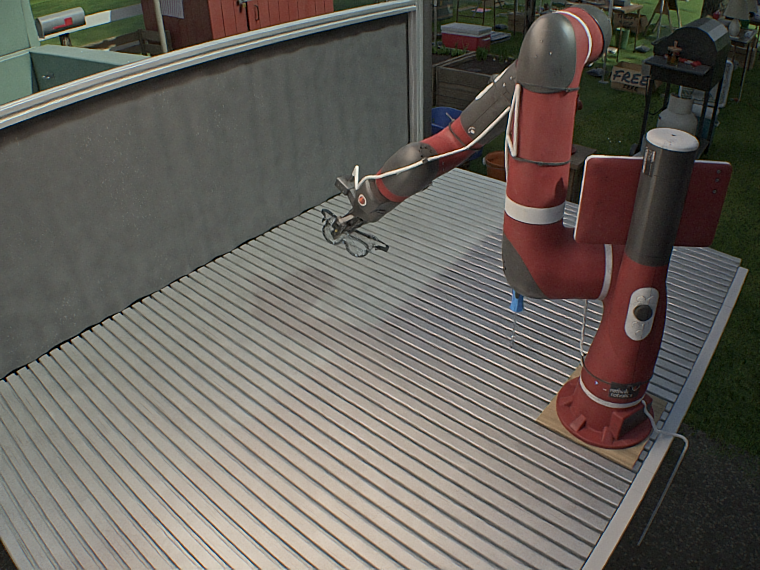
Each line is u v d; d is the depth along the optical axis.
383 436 1.160
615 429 1.088
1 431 1.167
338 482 1.069
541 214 0.968
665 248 0.905
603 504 0.996
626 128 5.094
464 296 1.549
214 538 0.967
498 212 1.947
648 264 0.924
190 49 1.391
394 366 1.332
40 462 1.099
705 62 3.693
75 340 1.437
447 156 1.201
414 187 1.167
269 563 0.927
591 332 1.404
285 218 1.934
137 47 6.320
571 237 1.024
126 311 1.538
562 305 1.500
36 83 3.023
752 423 2.184
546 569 0.899
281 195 1.879
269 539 0.967
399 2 1.913
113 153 1.370
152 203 1.513
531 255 1.010
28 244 1.275
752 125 5.266
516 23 8.878
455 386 1.271
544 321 1.448
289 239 1.838
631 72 5.967
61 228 1.327
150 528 0.980
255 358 1.368
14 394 1.284
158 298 1.586
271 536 0.973
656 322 0.993
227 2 5.551
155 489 1.054
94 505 1.017
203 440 1.158
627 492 1.017
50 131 1.223
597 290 1.026
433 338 1.410
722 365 2.472
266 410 1.243
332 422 1.205
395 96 2.148
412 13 2.022
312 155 1.920
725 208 3.744
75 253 1.379
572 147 3.038
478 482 1.070
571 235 1.028
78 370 1.357
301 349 1.391
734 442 2.097
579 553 0.918
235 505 1.026
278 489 1.056
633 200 0.919
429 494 1.039
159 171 1.494
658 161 0.833
